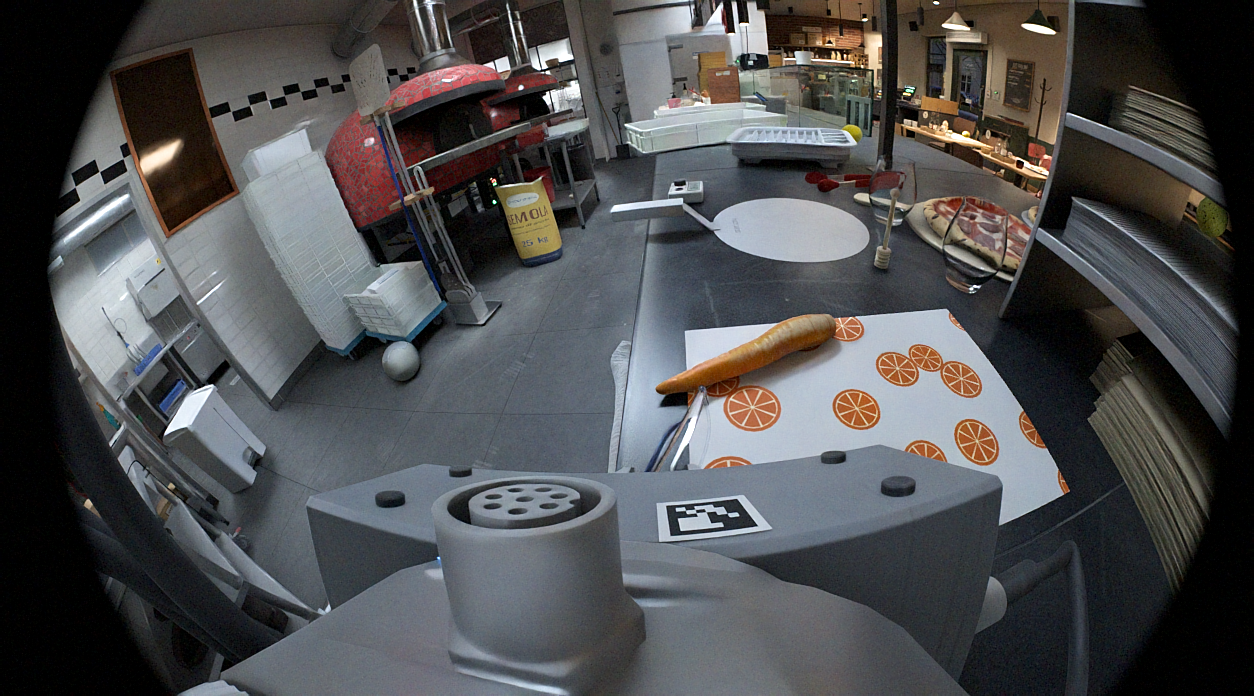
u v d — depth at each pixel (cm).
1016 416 19.3
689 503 5.4
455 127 198.0
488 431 145.9
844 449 22.5
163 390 165.9
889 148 68.2
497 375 175.3
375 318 191.1
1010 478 15.9
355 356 208.6
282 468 134.5
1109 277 12.8
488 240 350.0
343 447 145.7
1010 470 16.4
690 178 82.0
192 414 93.9
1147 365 10.6
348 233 191.7
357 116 167.3
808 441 23.8
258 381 165.9
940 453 19.8
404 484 6.2
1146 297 9.0
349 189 179.4
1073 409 17.0
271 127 159.0
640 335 37.0
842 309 34.9
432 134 189.8
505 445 138.7
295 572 86.0
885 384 26.1
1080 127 11.9
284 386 189.9
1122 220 11.8
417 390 175.2
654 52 444.2
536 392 161.4
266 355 175.7
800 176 74.6
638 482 7.0
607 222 322.4
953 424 21.2
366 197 185.4
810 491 5.3
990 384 22.6
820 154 75.5
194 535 48.2
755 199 64.5
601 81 508.7
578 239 300.7
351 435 152.4
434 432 148.9
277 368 185.3
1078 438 15.0
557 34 427.0
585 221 335.6
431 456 137.4
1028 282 24.6
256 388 163.2
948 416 21.9
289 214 145.2
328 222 174.6
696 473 7.4
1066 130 13.8
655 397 30.1
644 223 305.1
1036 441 16.9
